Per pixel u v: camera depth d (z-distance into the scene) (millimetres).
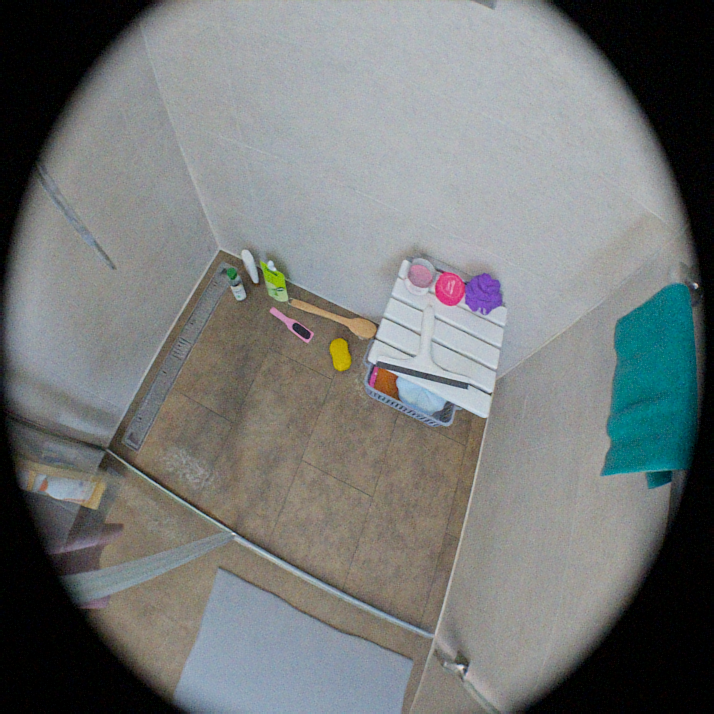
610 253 672
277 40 617
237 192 1089
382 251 1022
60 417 870
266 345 1324
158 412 1195
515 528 828
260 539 1076
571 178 592
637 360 487
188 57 718
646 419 429
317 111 723
